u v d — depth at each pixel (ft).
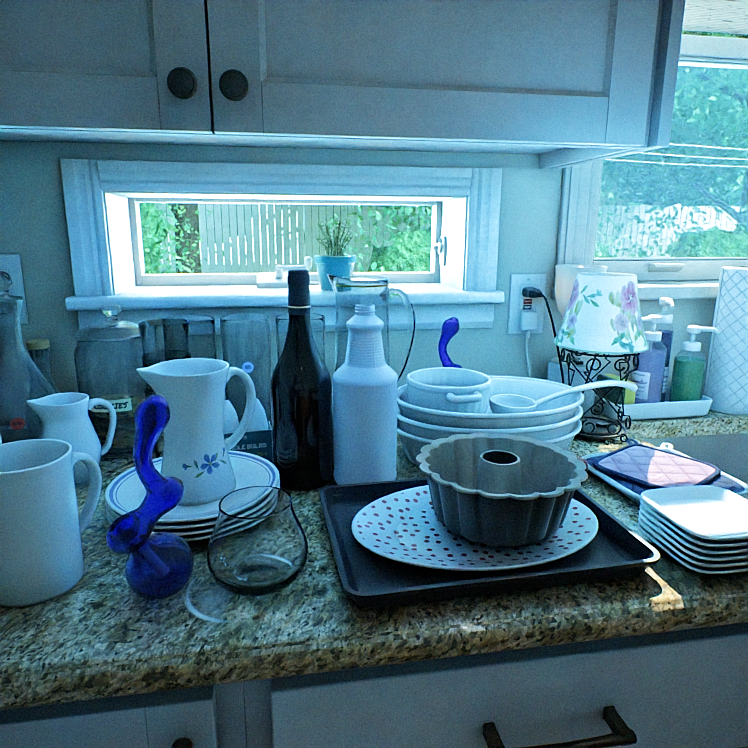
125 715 1.673
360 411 2.498
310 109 2.317
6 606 1.817
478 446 2.455
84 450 2.613
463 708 1.865
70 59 2.162
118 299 3.264
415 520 2.293
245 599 1.863
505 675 1.863
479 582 1.820
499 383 3.311
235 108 2.271
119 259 3.476
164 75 2.205
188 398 2.191
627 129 2.546
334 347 3.639
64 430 2.570
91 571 2.011
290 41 2.269
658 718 2.013
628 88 2.506
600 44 2.466
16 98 2.143
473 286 3.664
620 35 2.450
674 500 2.228
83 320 3.313
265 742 1.849
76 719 1.650
